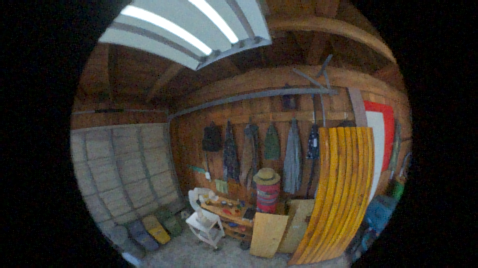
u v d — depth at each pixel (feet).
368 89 1.392
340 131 2.158
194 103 5.216
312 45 1.631
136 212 2.075
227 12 0.701
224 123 4.466
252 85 3.779
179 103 6.021
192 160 5.808
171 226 2.886
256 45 1.366
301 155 3.142
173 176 5.584
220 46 1.466
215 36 1.154
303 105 3.120
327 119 2.709
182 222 4.168
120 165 2.219
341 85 2.203
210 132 4.351
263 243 2.361
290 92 2.602
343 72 2.044
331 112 2.603
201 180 5.676
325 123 2.807
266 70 3.532
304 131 3.199
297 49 3.020
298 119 3.203
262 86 3.620
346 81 2.032
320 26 0.608
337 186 1.828
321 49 1.634
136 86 2.573
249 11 0.671
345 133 2.070
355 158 1.681
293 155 3.015
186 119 5.713
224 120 4.453
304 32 2.548
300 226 2.471
